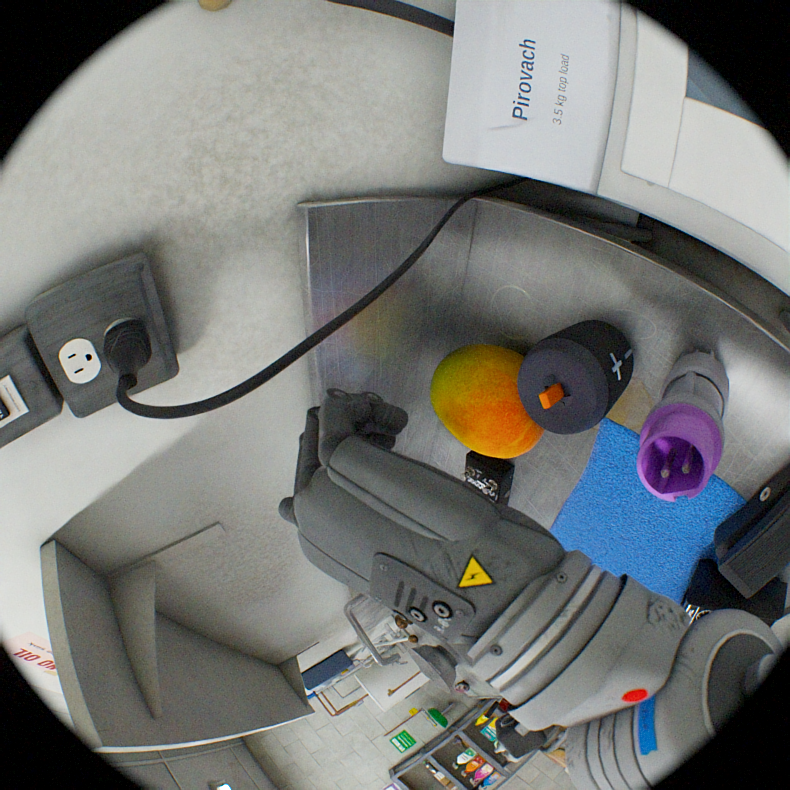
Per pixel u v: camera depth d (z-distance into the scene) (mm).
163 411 135
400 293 359
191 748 1212
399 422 167
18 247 110
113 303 164
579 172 218
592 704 59
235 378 307
